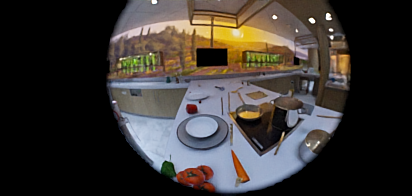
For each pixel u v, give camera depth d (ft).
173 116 4.845
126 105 3.007
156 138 2.553
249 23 7.233
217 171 0.459
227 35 7.260
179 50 5.948
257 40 8.452
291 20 5.202
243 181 0.277
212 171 0.408
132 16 2.267
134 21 2.902
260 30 8.550
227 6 4.627
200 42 6.502
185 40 6.045
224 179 0.344
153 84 4.438
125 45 3.536
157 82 5.184
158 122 4.063
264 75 8.450
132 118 2.963
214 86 4.615
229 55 7.465
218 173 0.429
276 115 1.223
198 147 0.787
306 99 6.747
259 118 1.573
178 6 3.763
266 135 1.033
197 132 1.125
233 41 7.502
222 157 0.693
